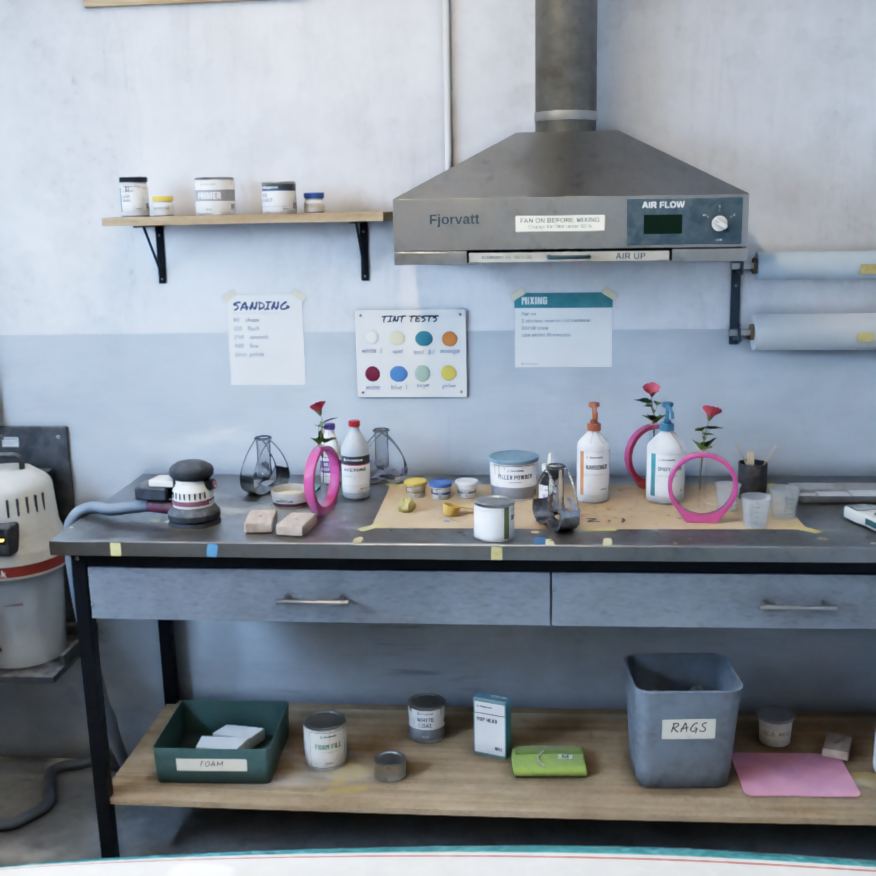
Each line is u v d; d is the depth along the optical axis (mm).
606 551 2366
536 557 2382
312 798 2645
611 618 2443
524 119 2780
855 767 2736
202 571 2499
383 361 2938
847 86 2698
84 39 2824
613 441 2943
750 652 3042
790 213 2777
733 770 2737
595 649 3077
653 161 2465
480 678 3125
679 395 2901
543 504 2563
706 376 2884
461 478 2788
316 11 2763
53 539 2476
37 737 3287
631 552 2362
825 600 2394
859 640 3009
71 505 3100
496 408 2949
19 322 3006
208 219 2701
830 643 3017
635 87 2741
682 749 2627
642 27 2708
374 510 2667
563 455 2963
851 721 2977
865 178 2743
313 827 2903
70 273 2964
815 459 2909
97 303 2976
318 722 2786
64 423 3059
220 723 2967
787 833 2830
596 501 2686
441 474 3002
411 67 2774
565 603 2444
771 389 2878
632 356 2889
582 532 2461
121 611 2538
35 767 3234
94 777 2639
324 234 2885
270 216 2687
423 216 2460
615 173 2453
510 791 2662
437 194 2456
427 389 2945
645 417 2922
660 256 2441
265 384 2987
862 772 2710
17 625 3166
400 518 2593
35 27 2828
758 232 2793
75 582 2529
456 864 1326
